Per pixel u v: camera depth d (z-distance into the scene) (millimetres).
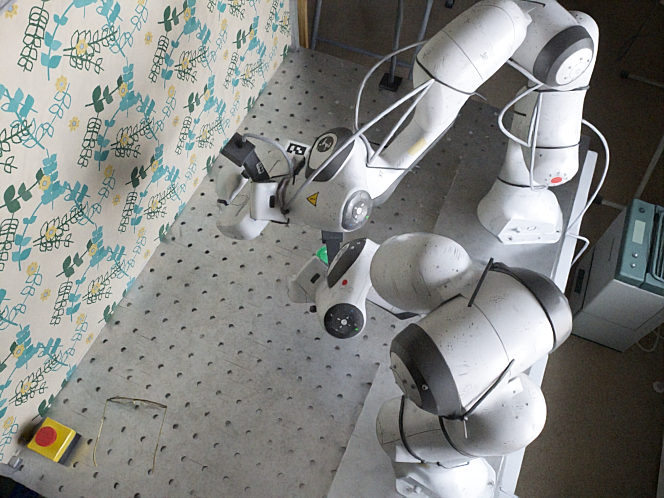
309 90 1787
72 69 983
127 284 1422
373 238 1519
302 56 1863
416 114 1015
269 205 983
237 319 1399
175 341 1369
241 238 1049
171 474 1219
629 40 2952
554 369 2067
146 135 1268
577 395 2020
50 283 1134
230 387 1315
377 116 875
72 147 1053
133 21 1089
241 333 1381
